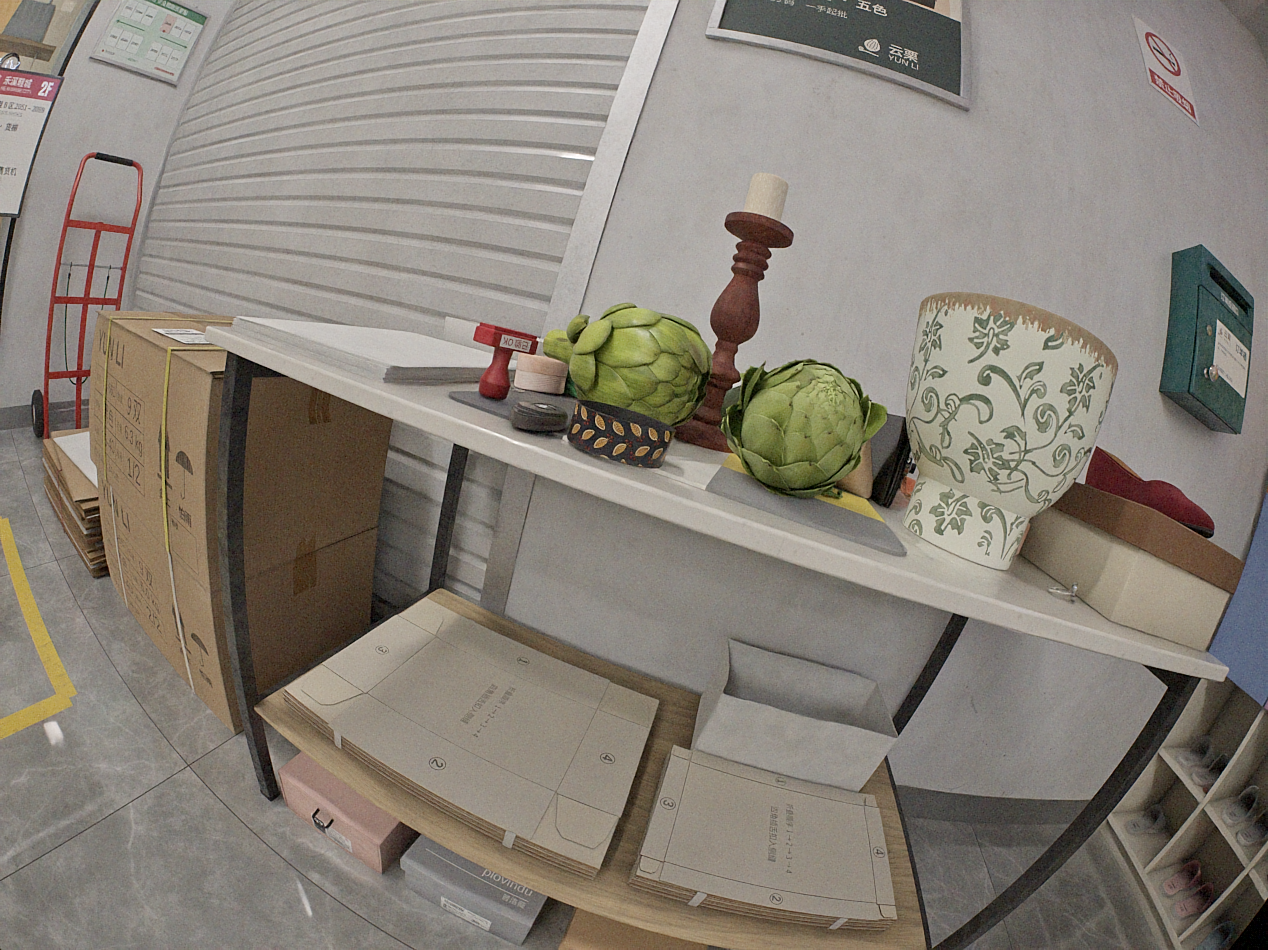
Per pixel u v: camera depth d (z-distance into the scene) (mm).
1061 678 681
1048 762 691
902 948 306
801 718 619
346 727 499
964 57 584
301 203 1026
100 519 717
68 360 1167
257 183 1072
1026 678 708
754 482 357
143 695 544
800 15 670
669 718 766
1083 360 231
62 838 183
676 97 770
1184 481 551
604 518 905
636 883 414
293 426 643
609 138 807
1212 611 180
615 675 855
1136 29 367
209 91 1148
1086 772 652
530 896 463
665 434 301
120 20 653
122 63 804
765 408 298
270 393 579
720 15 705
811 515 302
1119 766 218
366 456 849
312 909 372
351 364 353
